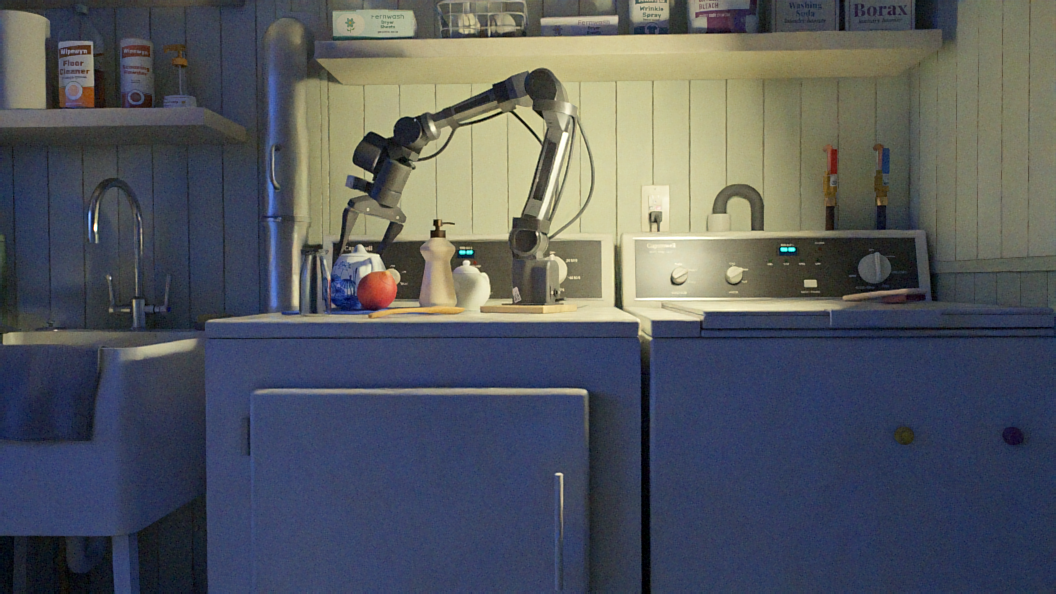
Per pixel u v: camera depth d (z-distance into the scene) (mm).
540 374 1256
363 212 1566
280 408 1239
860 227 1959
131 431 1447
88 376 1423
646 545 1321
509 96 1505
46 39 1883
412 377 1264
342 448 1237
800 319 1236
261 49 1894
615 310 1589
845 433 1239
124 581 1467
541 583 1228
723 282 1815
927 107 1858
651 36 1733
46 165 2038
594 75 1915
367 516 1237
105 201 2034
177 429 1602
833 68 1868
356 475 1236
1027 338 1227
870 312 1198
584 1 1976
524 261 1498
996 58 1564
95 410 1434
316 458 1238
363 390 1238
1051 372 1225
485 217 1996
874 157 1955
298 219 1874
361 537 1238
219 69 2016
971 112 1659
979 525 1233
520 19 1983
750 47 1725
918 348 1232
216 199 2022
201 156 2022
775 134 1963
